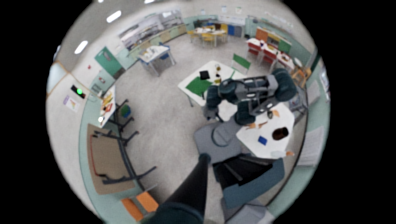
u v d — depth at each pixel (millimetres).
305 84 870
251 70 1752
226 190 132
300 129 681
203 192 77
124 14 1432
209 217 544
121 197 485
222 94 283
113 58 2820
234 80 246
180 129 1502
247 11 1471
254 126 556
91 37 950
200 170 170
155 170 1213
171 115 1685
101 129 997
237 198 108
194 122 1503
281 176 83
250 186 116
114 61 2964
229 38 2973
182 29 4152
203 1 2274
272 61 1324
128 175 843
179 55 2848
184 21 3736
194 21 3901
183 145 1351
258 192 93
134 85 2661
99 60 2252
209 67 1180
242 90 231
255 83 213
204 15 3309
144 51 2333
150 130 1636
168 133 1517
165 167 1217
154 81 2395
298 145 574
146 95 2183
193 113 1592
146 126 1706
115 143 1132
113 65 3053
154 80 2422
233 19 2420
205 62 2262
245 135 649
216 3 2039
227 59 2143
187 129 1472
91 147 568
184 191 70
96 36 1279
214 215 554
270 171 113
